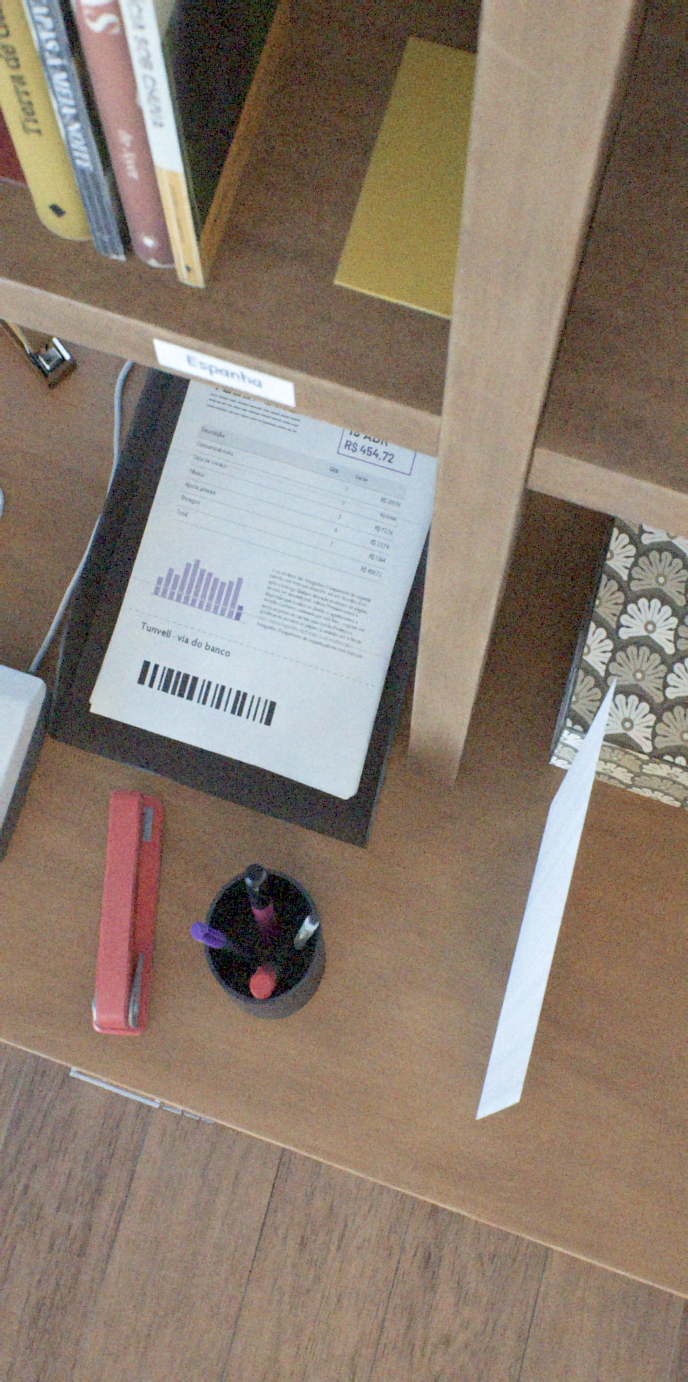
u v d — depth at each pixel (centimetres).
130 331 60.8
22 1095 175.5
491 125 41.1
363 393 59.0
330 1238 170.9
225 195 59.8
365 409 60.0
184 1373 167.7
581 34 36.9
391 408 59.2
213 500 113.6
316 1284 169.7
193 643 110.9
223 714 109.5
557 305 48.0
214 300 60.1
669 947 105.6
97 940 106.6
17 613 112.7
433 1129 102.9
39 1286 170.3
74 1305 169.7
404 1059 104.1
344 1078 103.9
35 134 54.8
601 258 60.2
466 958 105.7
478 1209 101.6
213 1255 170.7
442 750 100.3
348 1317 168.8
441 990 105.2
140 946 105.6
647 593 102.0
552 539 113.2
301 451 114.4
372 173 61.2
